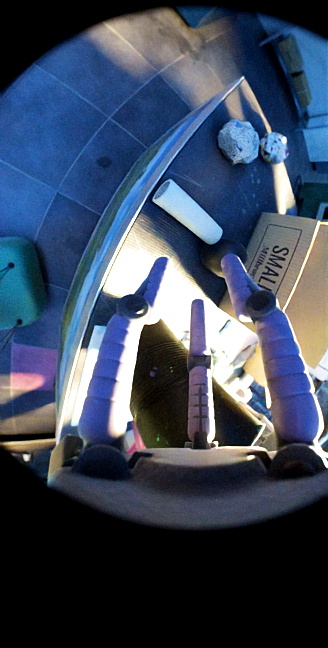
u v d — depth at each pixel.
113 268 0.167
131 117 0.610
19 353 0.577
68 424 0.172
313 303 0.199
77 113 0.448
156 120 0.695
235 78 0.831
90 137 0.541
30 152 0.398
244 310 0.063
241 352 0.548
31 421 0.647
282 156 0.236
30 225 0.513
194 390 0.070
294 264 0.243
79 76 0.357
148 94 0.592
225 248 0.208
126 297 0.059
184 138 0.171
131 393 0.111
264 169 0.281
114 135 0.607
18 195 0.432
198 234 0.203
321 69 0.832
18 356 0.574
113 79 0.452
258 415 0.218
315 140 1.865
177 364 0.132
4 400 0.499
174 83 0.632
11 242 0.407
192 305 0.119
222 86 0.811
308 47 0.671
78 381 0.172
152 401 0.099
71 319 0.346
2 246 0.368
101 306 0.170
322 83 0.986
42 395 0.708
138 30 0.342
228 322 0.386
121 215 0.281
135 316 0.054
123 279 0.179
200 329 0.098
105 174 0.667
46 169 0.477
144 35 0.375
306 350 0.181
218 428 0.077
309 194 1.981
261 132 0.239
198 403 0.063
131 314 0.054
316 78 0.971
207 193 0.215
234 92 0.170
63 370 0.274
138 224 0.169
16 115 0.284
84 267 0.455
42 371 0.695
